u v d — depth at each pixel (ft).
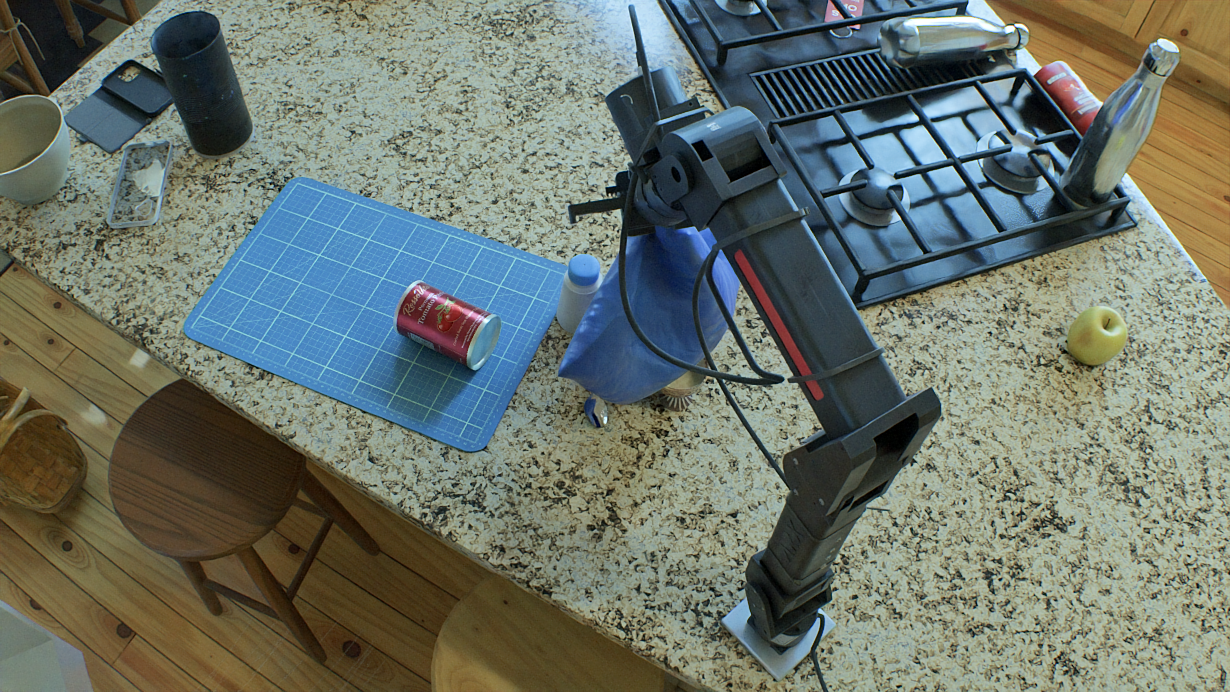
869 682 3.354
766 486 3.752
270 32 5.040
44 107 4.320
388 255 4.255
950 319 4.210
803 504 2.452
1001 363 4.099
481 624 4.443
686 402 3.913
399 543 6.680
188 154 4.550
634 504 3.691
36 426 6.776
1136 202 4.656
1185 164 9.057
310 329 4.035
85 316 7.552
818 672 3.314
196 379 3.900
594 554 3.578
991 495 3.764
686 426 3.878
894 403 2.198
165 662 6.119
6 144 4.364
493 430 3.823
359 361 3.963
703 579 3.543
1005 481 3.798
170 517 4.633
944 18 4.837
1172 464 3.863
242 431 4.909
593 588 3.508
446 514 3.635
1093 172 4.281
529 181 4.524
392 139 4.637
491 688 4.285
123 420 7.068
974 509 3.729
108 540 6.551
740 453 3.824
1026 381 4.055
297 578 5.636
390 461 3.740
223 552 4.592
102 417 7.071
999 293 4.300
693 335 3.443
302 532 6.682
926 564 3.601
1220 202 8.809
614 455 3.797
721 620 3.462
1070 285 4.346
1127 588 3.562
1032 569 3.599
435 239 4.312
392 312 4.097
